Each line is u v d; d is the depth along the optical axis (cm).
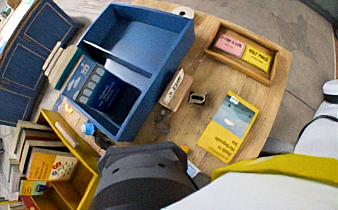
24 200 42.8
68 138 43.0
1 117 117.5
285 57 43.1
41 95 172.1
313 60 103.2
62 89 34.7
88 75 38.8
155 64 52.4
